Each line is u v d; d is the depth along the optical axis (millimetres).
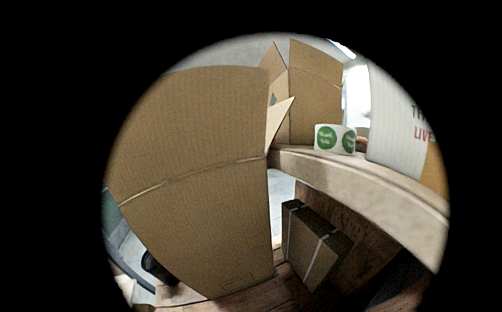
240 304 307
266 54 143
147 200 104
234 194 184
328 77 185
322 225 418
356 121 1210
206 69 52
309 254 450
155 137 73
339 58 618
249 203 207
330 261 336
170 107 63
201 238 186
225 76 70
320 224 423
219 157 141
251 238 251
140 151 68
